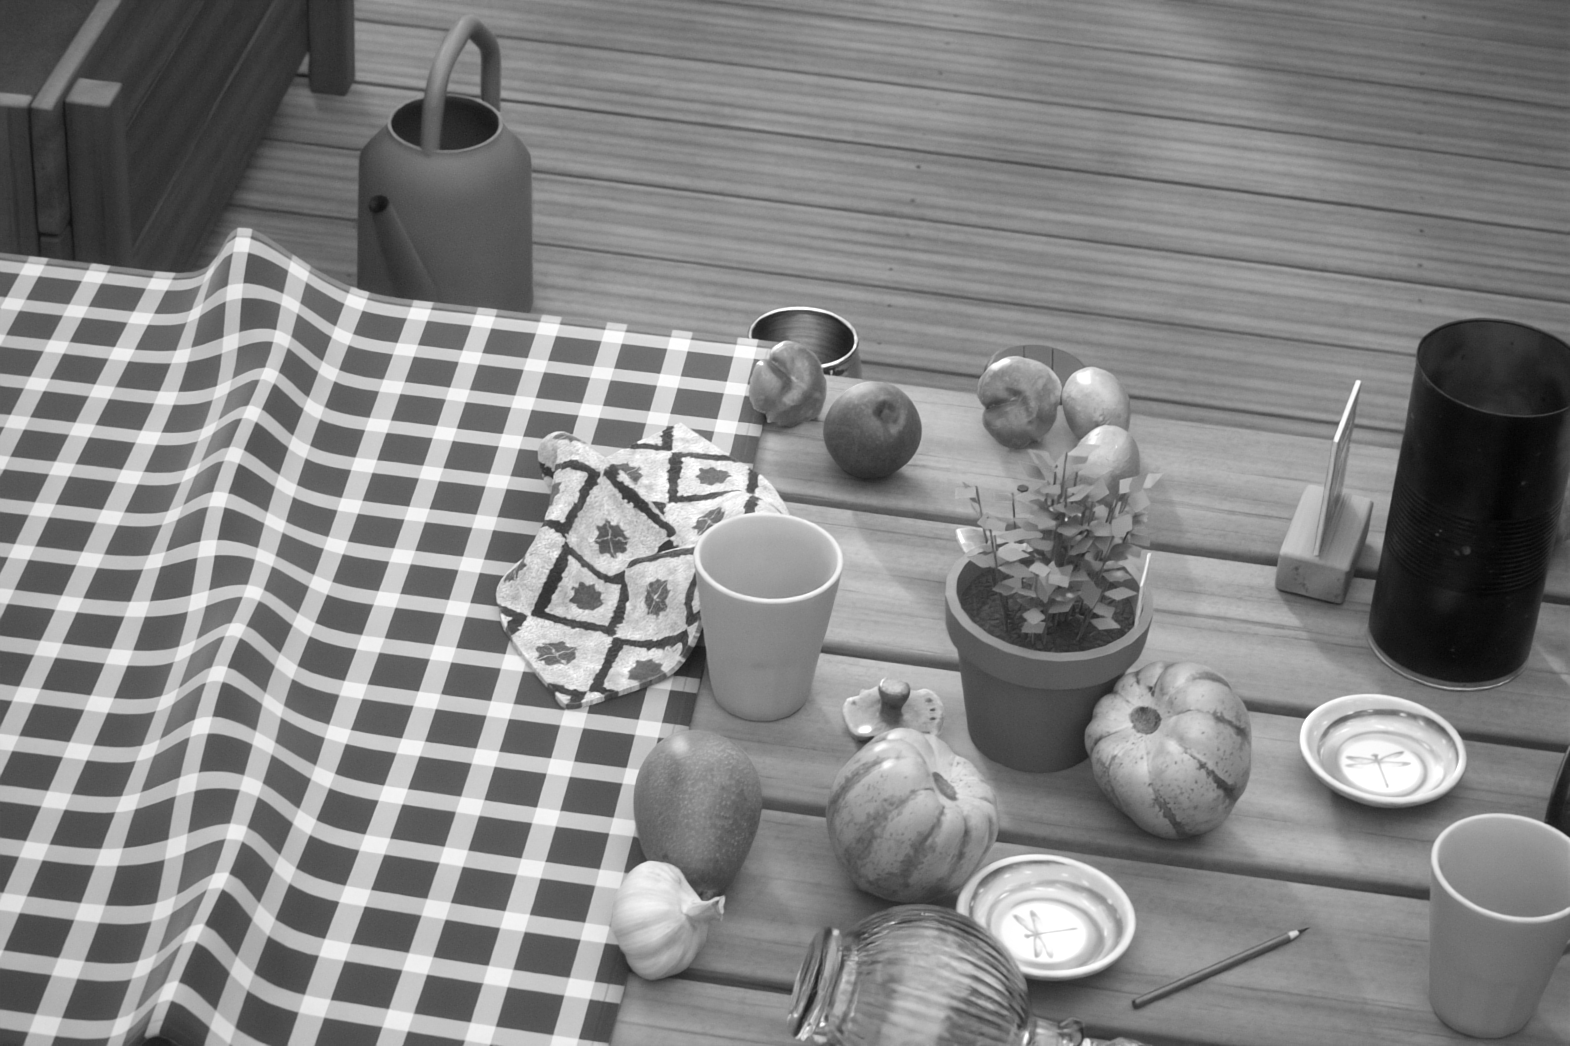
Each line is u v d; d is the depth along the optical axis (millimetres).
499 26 4289
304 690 2100
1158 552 2265
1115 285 3900
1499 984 1893
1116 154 4122
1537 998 1919
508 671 2132
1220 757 1995
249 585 2142
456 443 2313
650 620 2161
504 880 1986
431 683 2119
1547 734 2139
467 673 2128
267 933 1926
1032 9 4390
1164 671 2027
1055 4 4404
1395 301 3904
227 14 3743
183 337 2384
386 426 2323
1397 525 2140
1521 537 2105
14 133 3216
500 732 2087
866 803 1936
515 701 2110
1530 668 2190
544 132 4097
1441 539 2112
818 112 4163
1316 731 2104
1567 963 1979
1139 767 1998
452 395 2356
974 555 2040
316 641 2138
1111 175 4091
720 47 4274
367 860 1992
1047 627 2051
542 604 2168
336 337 2390
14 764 2041
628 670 2132
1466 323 2128
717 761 1976
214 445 2263
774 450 2333
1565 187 4118
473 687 2118
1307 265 3954
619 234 3931
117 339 2388
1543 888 1927
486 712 2101
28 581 2176
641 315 3806
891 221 3981
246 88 3862
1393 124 4212
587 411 2350
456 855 2000
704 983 1935
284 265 2414
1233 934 1986
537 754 2073
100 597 2167
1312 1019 1935
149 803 2002
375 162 3671
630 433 2332
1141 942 1978
